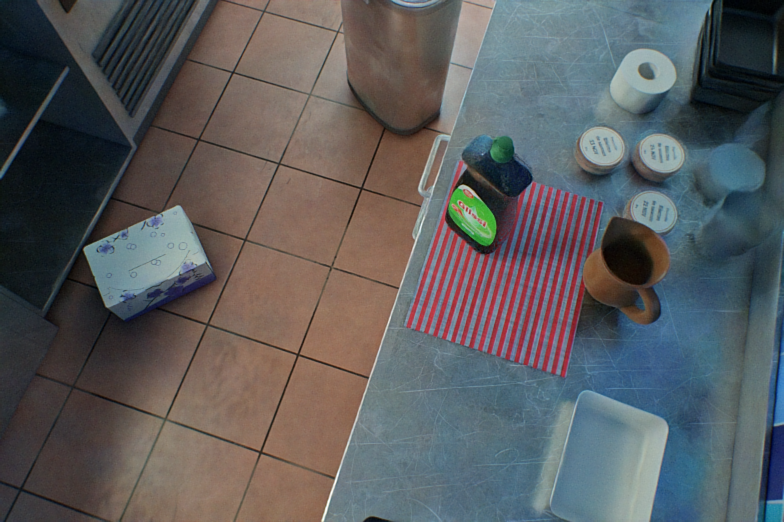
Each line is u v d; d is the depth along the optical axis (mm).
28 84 1664
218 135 2200
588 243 1086
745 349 1022
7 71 1678
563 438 967
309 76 2300
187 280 1910
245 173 2147
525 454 957
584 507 930
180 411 1851
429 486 938
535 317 1035
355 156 2181
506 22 1264
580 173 1140
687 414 985
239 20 2388
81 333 1931
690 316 1044
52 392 1864
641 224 954
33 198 1963
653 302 930
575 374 1004
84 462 1793
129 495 1764
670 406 989
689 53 1245
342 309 1976
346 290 2000
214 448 1815
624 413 963
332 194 2124
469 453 956
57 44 1605
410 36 1743
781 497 836
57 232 1922
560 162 1147
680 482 947
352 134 2213
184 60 2305
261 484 1782
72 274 2000
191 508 1755
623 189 1129
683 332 1034
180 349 1919
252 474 1791
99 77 1808
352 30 1941
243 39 2356
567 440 962
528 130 1171
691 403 991
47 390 1865
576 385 998
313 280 2010
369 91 2118
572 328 1030
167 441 1819
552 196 1118
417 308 1037
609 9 1282
